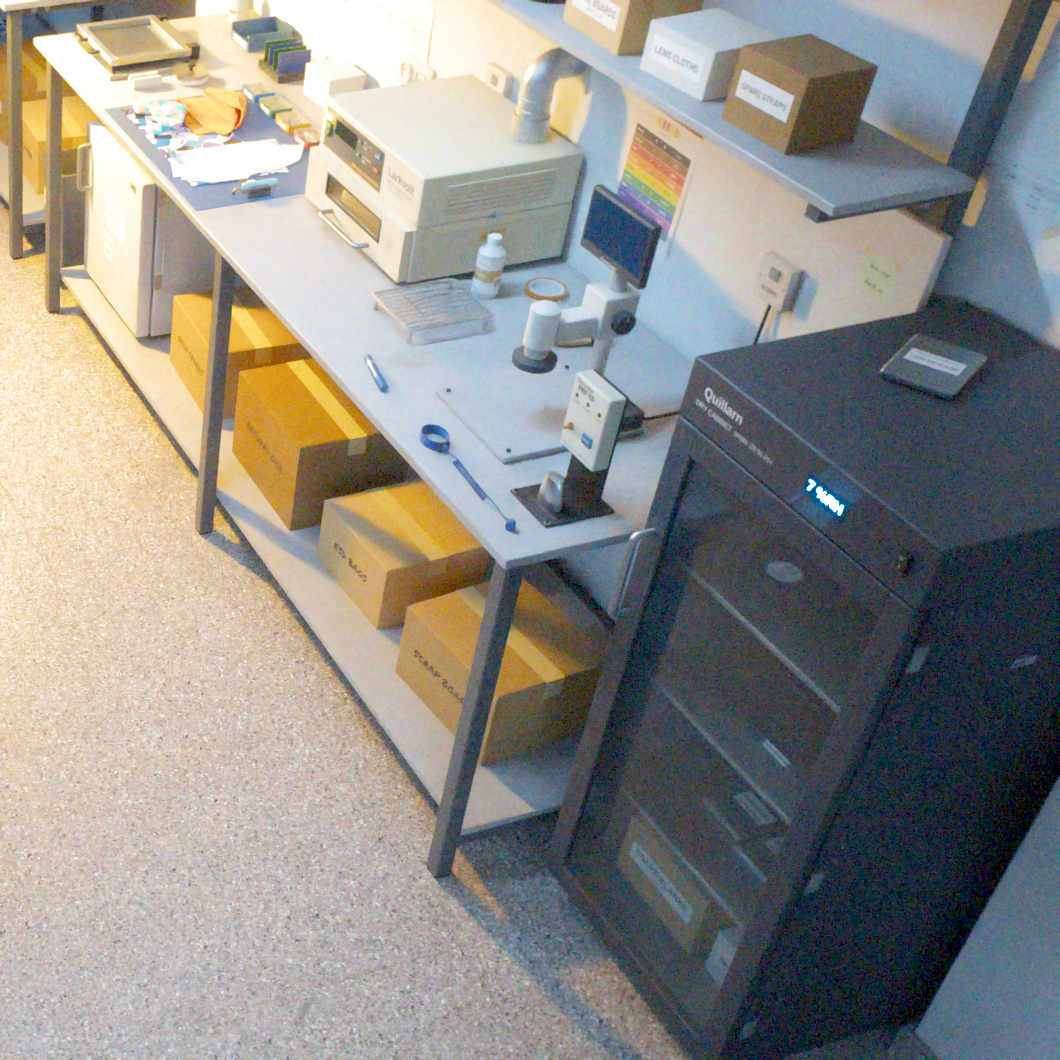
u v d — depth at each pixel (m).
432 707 3.630
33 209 5.599
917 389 2.530
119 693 3.894
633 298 3.054
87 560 4.296
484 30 3.827
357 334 3.453
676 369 3.335
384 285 3.619
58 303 5.303
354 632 3.852
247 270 3.677
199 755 3.730
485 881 3.437
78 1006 3.193
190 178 4.033
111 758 3.723
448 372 3.332
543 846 3.513
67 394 4.933
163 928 3.342
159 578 4.236
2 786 3.656
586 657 3.481
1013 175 2.650
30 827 3.559
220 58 4.661
